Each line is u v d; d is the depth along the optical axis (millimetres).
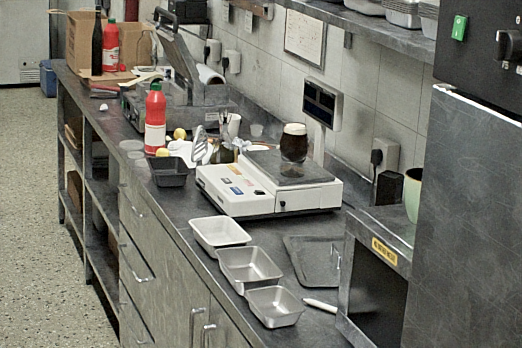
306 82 2768
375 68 2656
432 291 1153
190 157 3058
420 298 1183
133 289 3064
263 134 3441
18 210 4919
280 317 1921
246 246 2243
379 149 2568
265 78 3486
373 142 2697
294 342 1886
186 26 4429
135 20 5788
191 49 4372
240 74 3745
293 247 2386
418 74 2429
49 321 3722
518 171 967
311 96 2739
